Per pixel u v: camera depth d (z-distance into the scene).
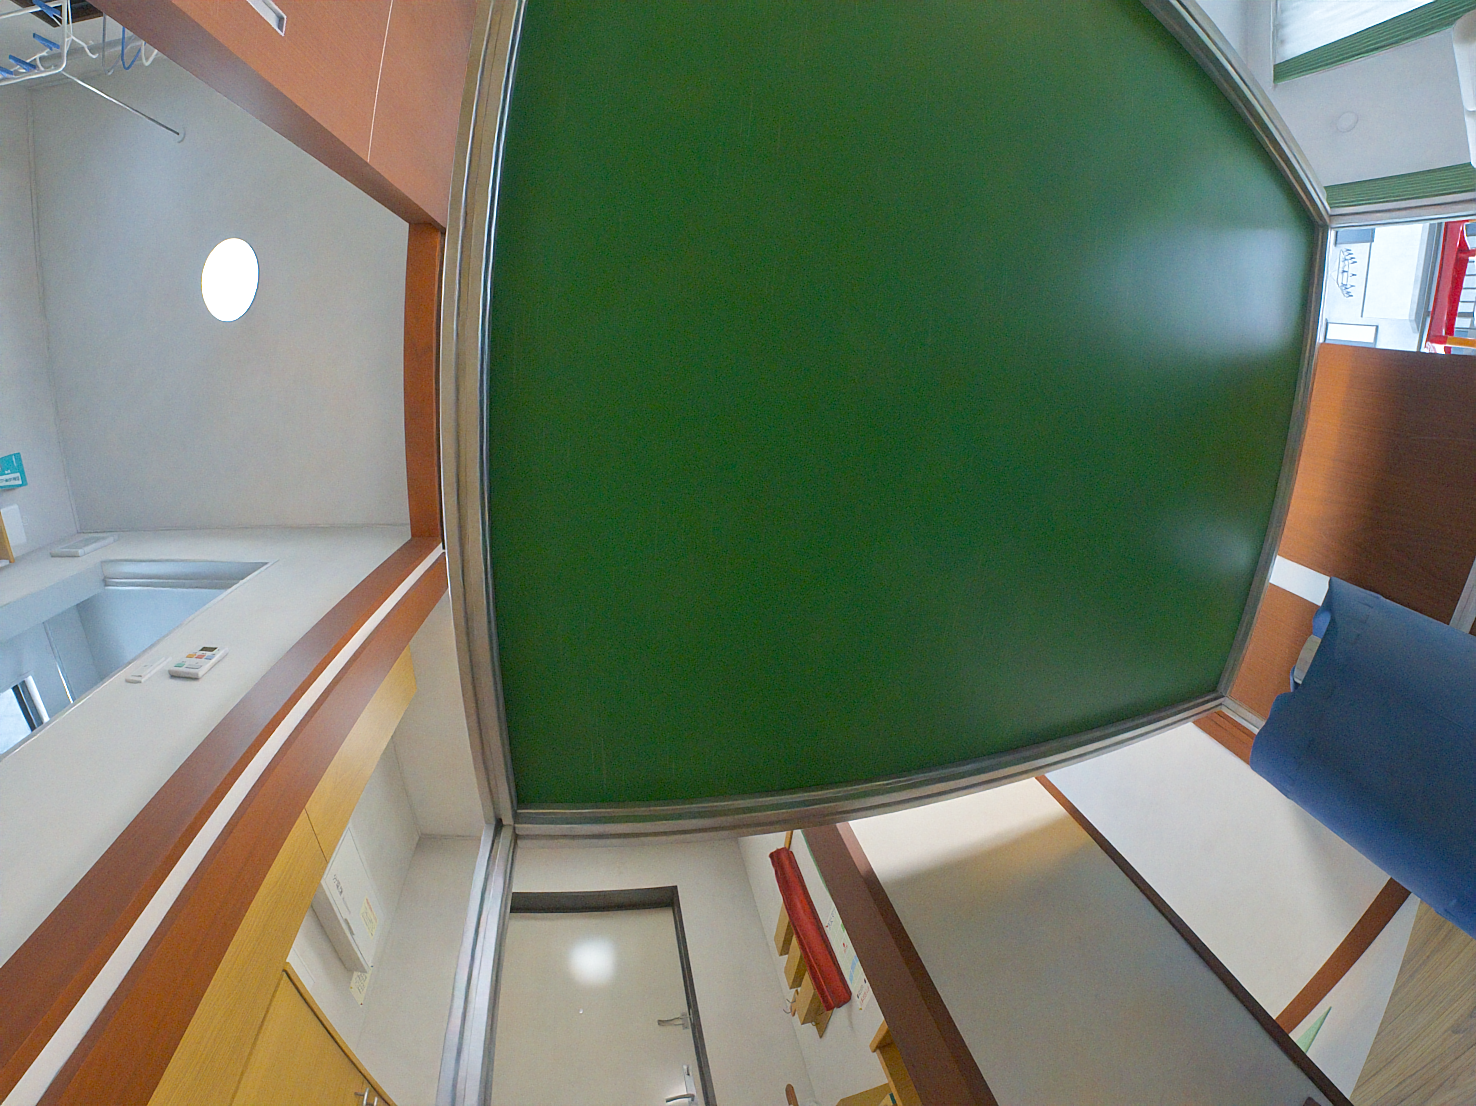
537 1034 1.722
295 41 0.423
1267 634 0.977
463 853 2.412
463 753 2.353
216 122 1.102
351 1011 1.362
